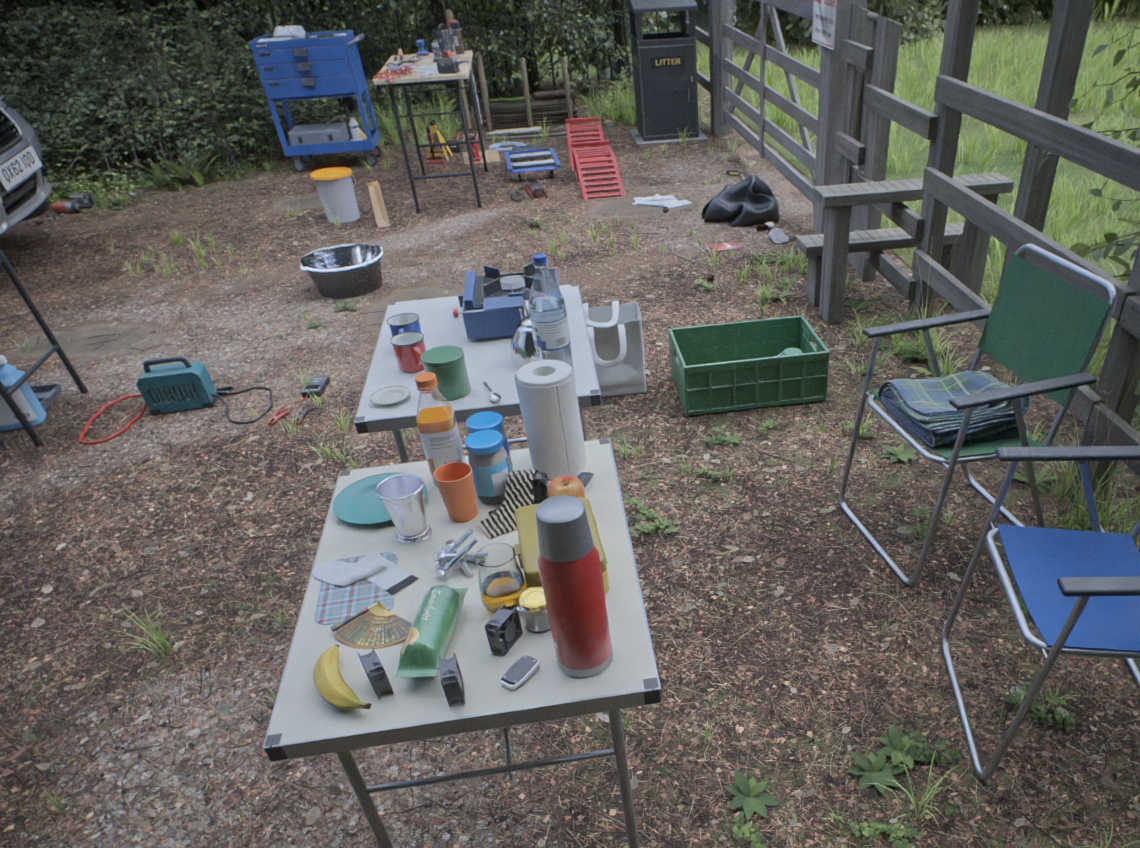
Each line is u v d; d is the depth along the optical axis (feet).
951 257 13.856
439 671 4.337
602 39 28.799
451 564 4.902
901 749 6.656
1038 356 7.766
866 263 14.609
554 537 3.713
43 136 21.788
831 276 12.902
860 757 6.581
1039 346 7.746
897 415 8.081
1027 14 41.731
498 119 25.917
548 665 4.347
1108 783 6.415
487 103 25.417
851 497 9.565
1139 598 6.162
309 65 20.987
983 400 6.969
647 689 4.195
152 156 22.297
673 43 22.477
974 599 8.124
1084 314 7.230
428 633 4.249
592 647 4.144
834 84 14.518
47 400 12.099
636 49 22.658
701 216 17.979
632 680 4.244
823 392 11.300
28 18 22.657
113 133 22.004
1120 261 10.345
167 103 21.763
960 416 7.736
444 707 4.141
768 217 17.473
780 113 24.337
